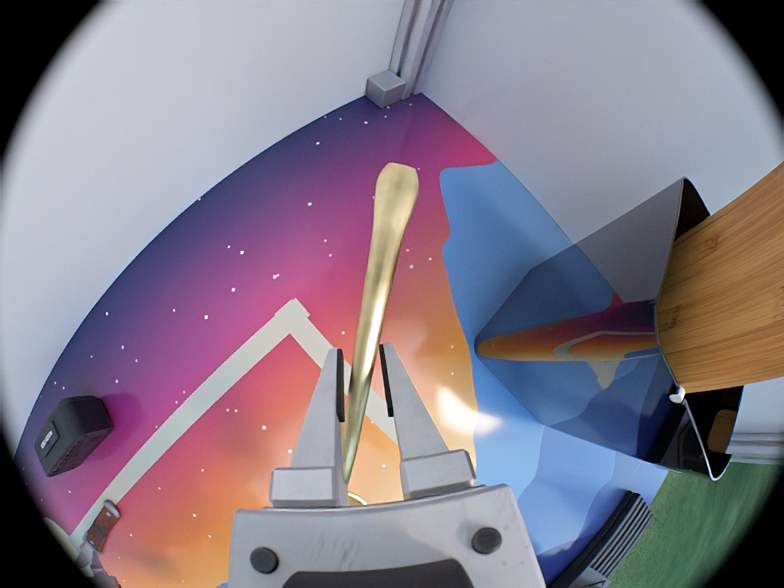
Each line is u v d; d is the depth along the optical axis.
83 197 0.144
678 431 0.109
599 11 0.134
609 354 0.129
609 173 0.260
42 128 0.067
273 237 0.298
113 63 0.088
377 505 0.063
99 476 0.187
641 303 0.110
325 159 0.329
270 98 0.251
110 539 0.162
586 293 0.170
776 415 0.146
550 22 0.179
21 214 0.085
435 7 0.222
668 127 0.167
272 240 0.297
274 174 0.313
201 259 0.277
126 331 0.241
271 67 0.214
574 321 0.160
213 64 0.164
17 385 0.129
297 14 0.174
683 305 0.129
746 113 0.085
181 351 0.254
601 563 0.257
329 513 0.050
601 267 0.176
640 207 0.178
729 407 0.134
